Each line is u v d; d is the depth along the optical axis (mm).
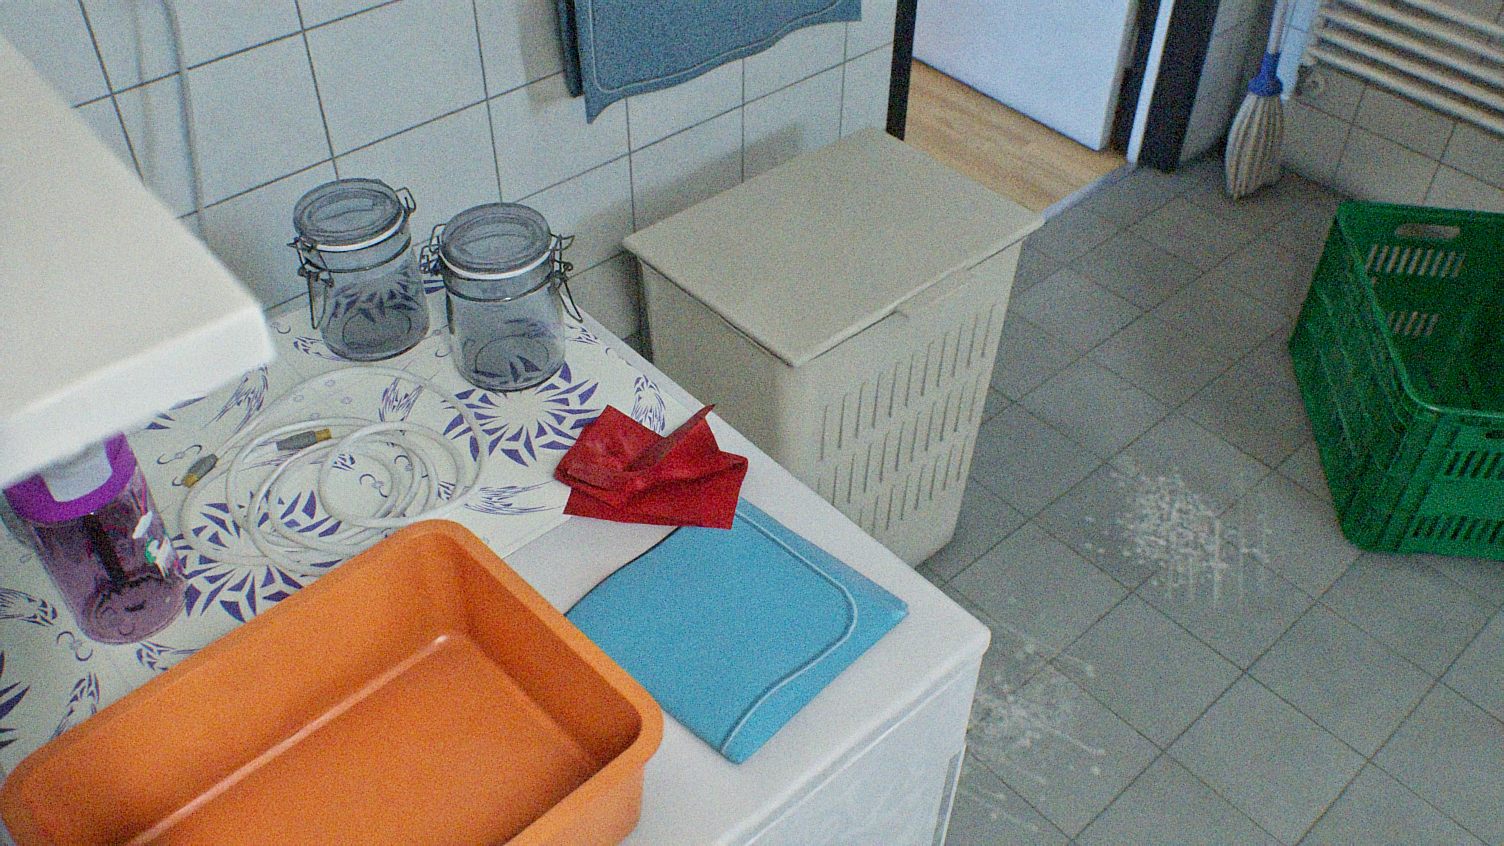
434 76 1419
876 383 1554
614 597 803
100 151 357
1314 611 1895
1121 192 2751
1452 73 2460
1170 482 2096
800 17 1647
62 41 1130
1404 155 2612
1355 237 2214
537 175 1596
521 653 732
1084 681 1800
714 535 849
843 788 765
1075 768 1695
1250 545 1993
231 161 1306
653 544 850
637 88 1511
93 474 695
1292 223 2670
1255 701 1775
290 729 730
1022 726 1744
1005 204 1623
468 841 685
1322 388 2191
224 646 673
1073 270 2538
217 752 698
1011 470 2114
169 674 659
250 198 1343
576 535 856
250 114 1293
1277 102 2640
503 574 712
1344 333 2109
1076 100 2846
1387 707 1767
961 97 3058
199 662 665
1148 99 2737
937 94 3068
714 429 934
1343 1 2464
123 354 290
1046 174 2802
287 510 869
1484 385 2260
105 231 327
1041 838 1618
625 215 1739
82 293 307
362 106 1377
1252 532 2014
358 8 1313
